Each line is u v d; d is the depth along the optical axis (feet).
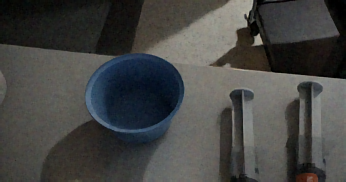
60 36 5.648
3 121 1.423
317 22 4.996
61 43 5.572
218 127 1.421
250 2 6.136
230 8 6.053
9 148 1.362
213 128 1.418
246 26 5.835
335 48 2.986
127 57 1.392
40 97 1.485
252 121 1.372
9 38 5.602
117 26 5.782
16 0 6.045
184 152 1.360
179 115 1.448
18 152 1.354
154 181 1.298
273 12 5.092
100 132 1.402
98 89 1.358
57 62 1.584
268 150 1.370
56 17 5.864
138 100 1.476
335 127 1.430
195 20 5.892
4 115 1.438
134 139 1.315
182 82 1.329
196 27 5.809
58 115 1.440
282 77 1.559
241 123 1.366
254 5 5.131
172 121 1.432
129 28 5.764
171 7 6.045
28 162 1.333
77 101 1.477
